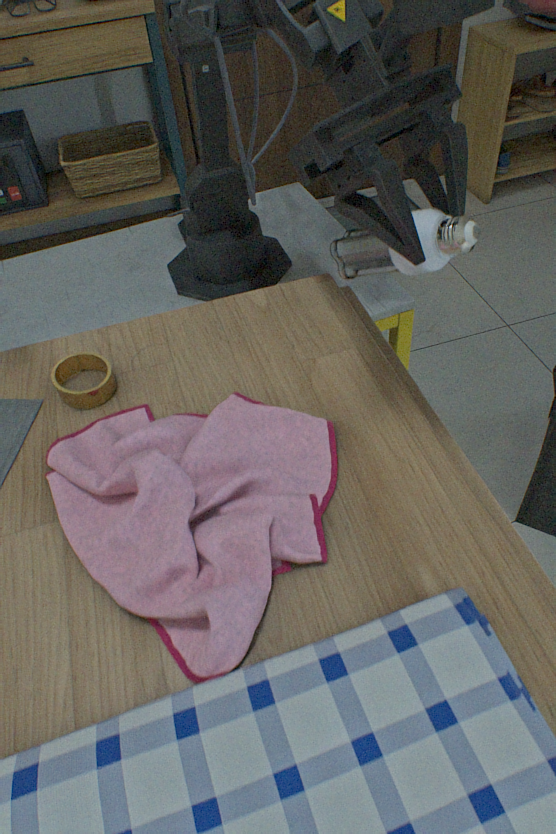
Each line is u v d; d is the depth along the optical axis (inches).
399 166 94.15
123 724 15.11
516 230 84.32
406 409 22.35
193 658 16.41
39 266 44.07
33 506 20.63
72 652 17.00
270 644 16.72
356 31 15.79
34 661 16.91
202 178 35.92
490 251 81.30
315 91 82.82
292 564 18.35
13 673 16.73
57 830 13.51
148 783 14.02
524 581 17.39
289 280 40.39
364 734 14.46
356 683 15.13
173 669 16.45
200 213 37.96
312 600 17.50
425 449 20.99
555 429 43.98
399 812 13.40
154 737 14.73
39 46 59.74
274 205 47.55
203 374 24.55
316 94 83.13
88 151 77.08
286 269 40.94
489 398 62.93
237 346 25.58
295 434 21.57
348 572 18.02
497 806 13.15
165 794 13.88
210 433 21.38
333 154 15.74
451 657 15.22
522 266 78.39
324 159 15.69
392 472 20.42
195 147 83.58
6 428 23.24
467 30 83.12
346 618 17.06
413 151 18.55
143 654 16.81
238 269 39.47
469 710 14.49
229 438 21.50
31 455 22.25
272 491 19.92
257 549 17.72
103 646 17.05
